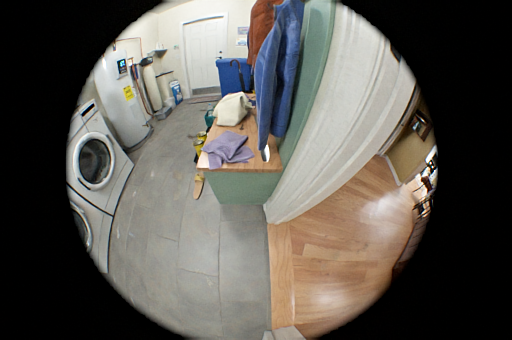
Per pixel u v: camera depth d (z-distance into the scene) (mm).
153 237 532
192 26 906
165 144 1171
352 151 163
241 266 525
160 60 1308
